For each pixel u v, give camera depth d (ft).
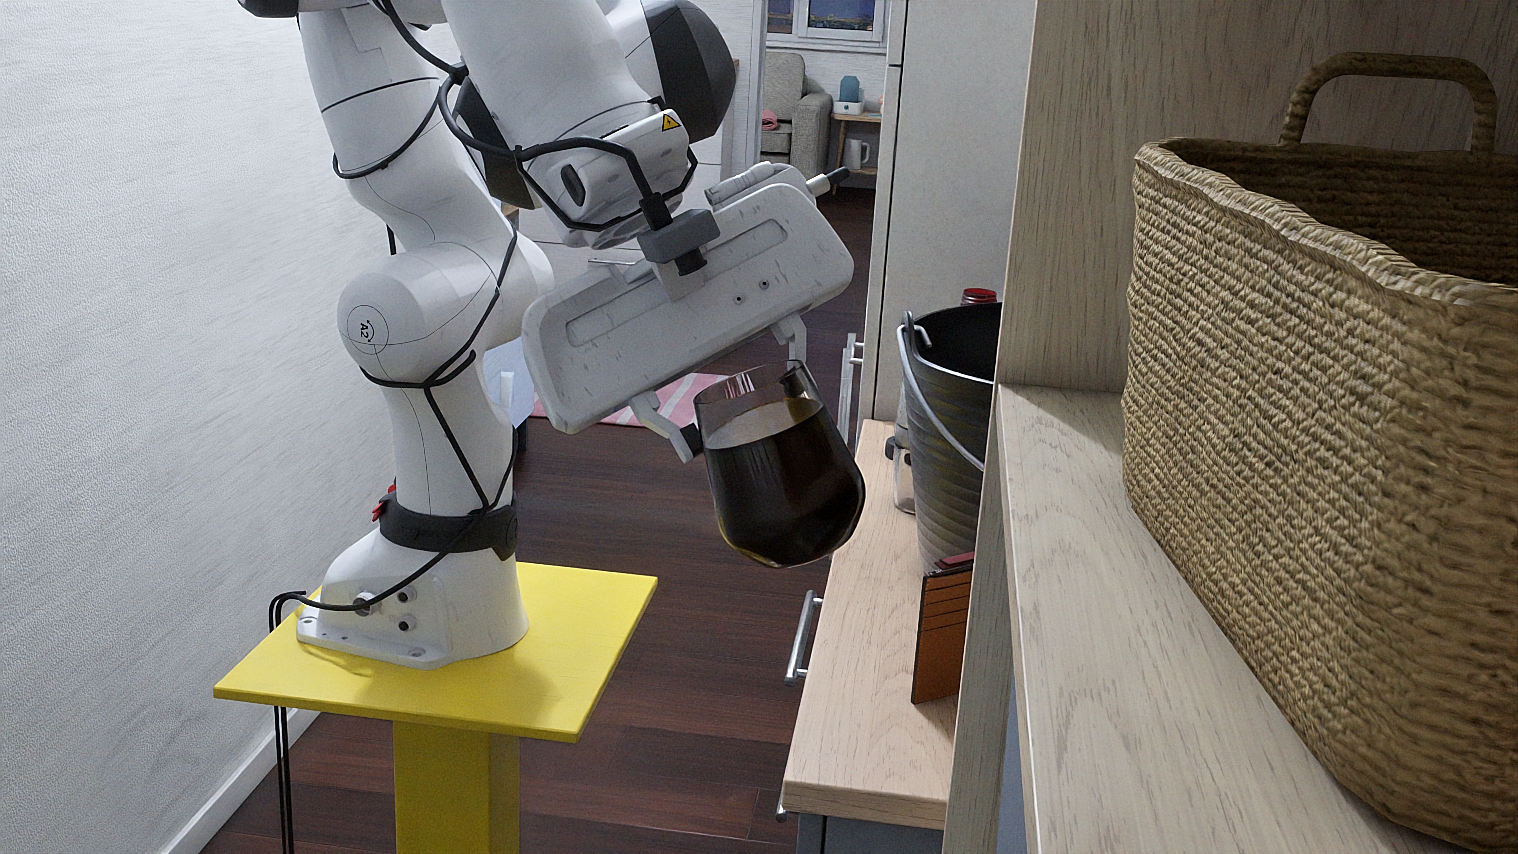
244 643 7.787
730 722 8.975
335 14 4.027
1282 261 1.471
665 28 2.972
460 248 4.224
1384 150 2.114
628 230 2.804
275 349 7.825
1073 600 1.779
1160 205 1.896
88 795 6.404
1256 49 2.469
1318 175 2.127
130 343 6.398
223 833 7.591
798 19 30.137
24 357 5.656
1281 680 1.515
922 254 5.616
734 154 17.455
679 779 8.323
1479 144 2.110
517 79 2.652
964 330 4.552
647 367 2.653
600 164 2.470
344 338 4.014
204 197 6.919
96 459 6.219
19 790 5.891
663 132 2.496
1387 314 1.245
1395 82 2.454
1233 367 1.636
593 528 11.870
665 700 9.196
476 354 4.166
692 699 9.227
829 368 16.951
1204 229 1.702
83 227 5.965
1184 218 1.783
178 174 6.665
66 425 5.977
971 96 5.407
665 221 2.482
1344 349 1.336
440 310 3.991
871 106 30.328
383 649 4.417
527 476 12.954
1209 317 1.714
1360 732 1.337
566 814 7.926
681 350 2.668
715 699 9.243
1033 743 1.443
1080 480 2.205
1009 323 2.676
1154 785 1.379
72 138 5.832
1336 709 1.373
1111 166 2.563
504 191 2.972
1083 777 1.386
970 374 4.581
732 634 10.145
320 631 4.512
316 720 8.734
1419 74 2.077
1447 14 2.410
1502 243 2.153
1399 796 1.304
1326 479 1.380
